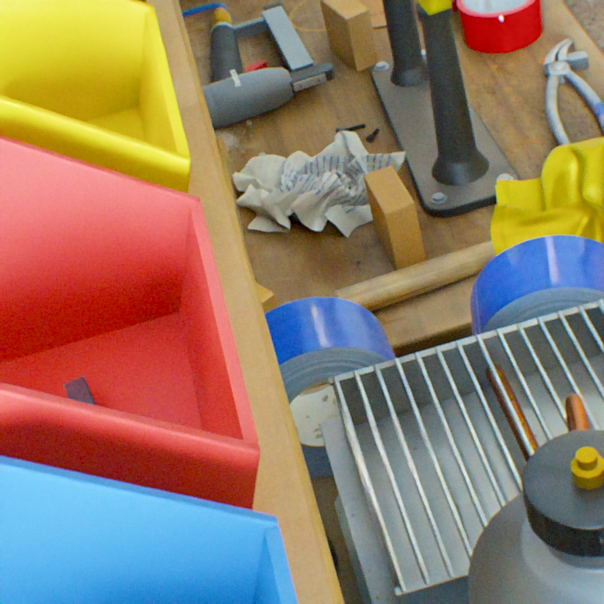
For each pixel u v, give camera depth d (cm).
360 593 93.2
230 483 29.4
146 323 38.5
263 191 140.4
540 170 138.8
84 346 38.3
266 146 152.7
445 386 100.7
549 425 97.5
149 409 35.8
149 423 28.0
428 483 95.7
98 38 45.9
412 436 99.5
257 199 140.9
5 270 36.7
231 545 27.5
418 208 138.2
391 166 132.3
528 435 93.0
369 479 90.4
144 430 28.0
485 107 149.5
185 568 27.6
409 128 147.3
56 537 26.4
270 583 26.8
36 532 26.2
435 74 131.3
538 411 91.8
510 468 88.6
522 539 67.5
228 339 32.0
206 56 171.1
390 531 93.2
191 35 176.1
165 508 26.5
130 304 38.1
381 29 167.2
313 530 32.0
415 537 92.3
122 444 28.1
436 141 137.3
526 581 66.1
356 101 155.9
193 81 49.1
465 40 159.4
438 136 136.3
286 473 33.6
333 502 110.7
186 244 37.1
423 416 100.8
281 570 26.5
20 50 45.7
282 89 155.4
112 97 47.4
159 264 37.5
